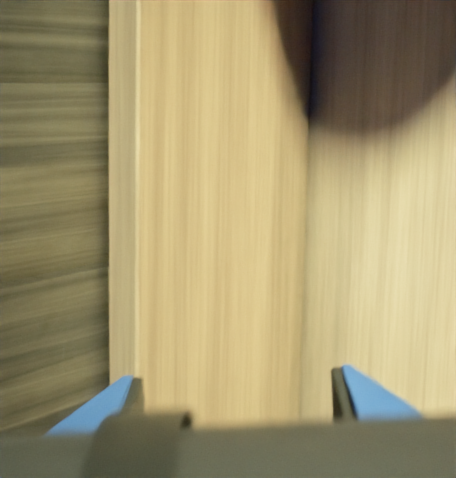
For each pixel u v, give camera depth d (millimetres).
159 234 368
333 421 58
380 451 51
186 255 383
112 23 353
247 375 428
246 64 399
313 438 54
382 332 433
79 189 486
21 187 454
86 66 483
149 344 371
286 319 448
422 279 416
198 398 401
